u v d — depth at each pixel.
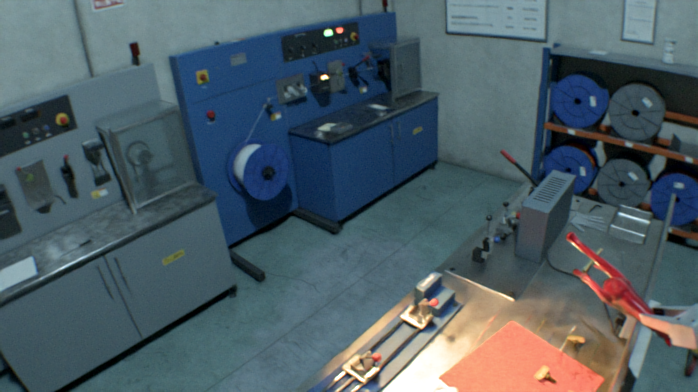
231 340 2.358
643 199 2.696
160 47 2.480
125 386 2.058
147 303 2.232
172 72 2.547
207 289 2.522
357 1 3.593
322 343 2.294
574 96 2.820
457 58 3.693
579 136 3.161
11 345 1.687
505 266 1.420
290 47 3.034
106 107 2.203
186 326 2.479
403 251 2.998
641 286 1.234
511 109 3.516
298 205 3.532
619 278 0.805
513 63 3.333
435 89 3.999
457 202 3.531
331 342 2.295
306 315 2.508
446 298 1.262
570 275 1.345
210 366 2.185
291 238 3.280
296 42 3.060
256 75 2.894
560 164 3.101
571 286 1.296
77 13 2.019
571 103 2.857
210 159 2.810
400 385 1.051
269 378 2.095
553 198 1.384
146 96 2.364
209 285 2.526
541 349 1.084
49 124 1.988
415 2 3.750
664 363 1.794
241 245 3.249
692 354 1.676
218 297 2.713
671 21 2.319
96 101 2.151
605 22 2.664
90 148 2.041
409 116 3.583
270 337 2.364
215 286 2.562
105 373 2.139
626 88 2.521
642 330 0.959
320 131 3.103
